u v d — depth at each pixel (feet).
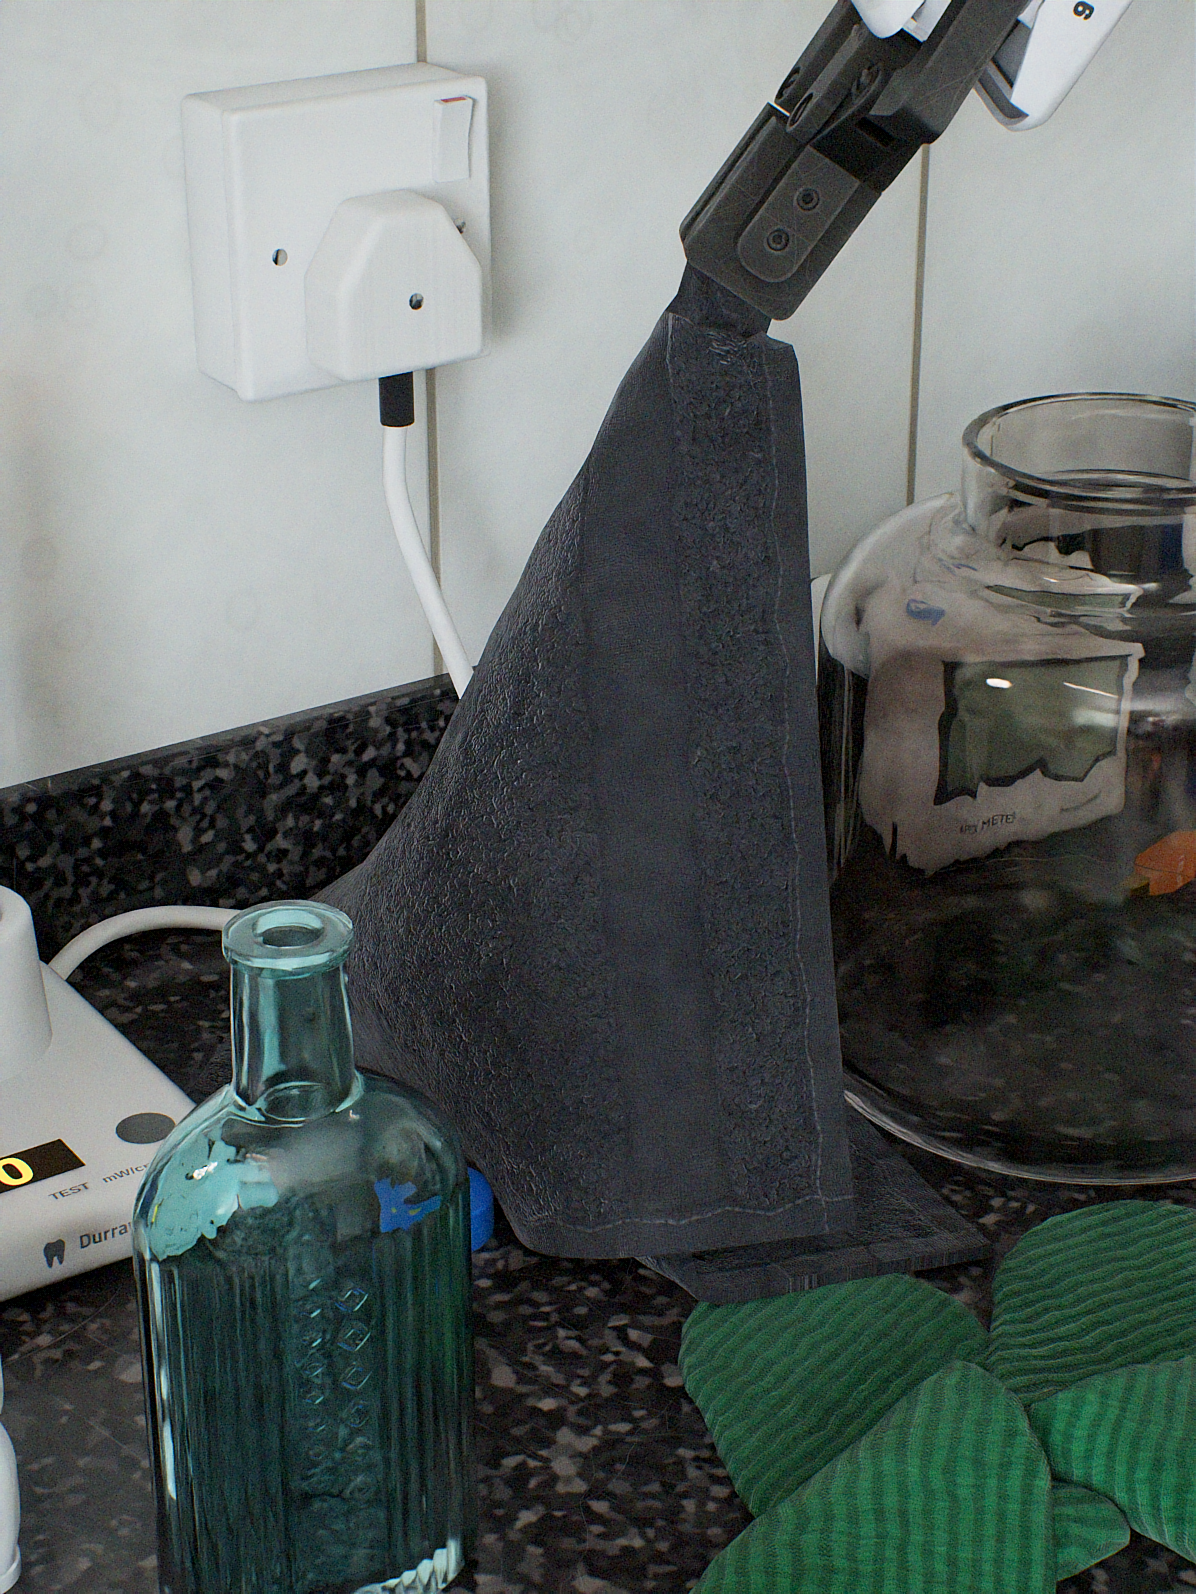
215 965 3.094
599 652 2.473
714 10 3.170
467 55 3.022
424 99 2.879
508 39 3.042
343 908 2.699
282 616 3.137
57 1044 2.767
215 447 3.020
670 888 2.500
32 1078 2.712
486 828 2.529
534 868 2.510
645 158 3.188
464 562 3.243
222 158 2.817
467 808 2.542
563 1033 2.515
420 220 2.827
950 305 3.503
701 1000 2.511
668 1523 2.291
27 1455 2.369
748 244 2.373
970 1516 2.179
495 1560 2.253
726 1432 2.366
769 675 2.489
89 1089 2.695
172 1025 2.983
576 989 2.510
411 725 3.244
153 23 2.820
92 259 2.871
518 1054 2.532
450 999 2.566
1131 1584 2.226
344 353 2.837
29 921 2.719
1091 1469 2.251
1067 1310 2.513
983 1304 2.548
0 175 2.788
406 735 3.245
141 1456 2.368
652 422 2.439
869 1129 2.771
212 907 3.136
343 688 3.213
